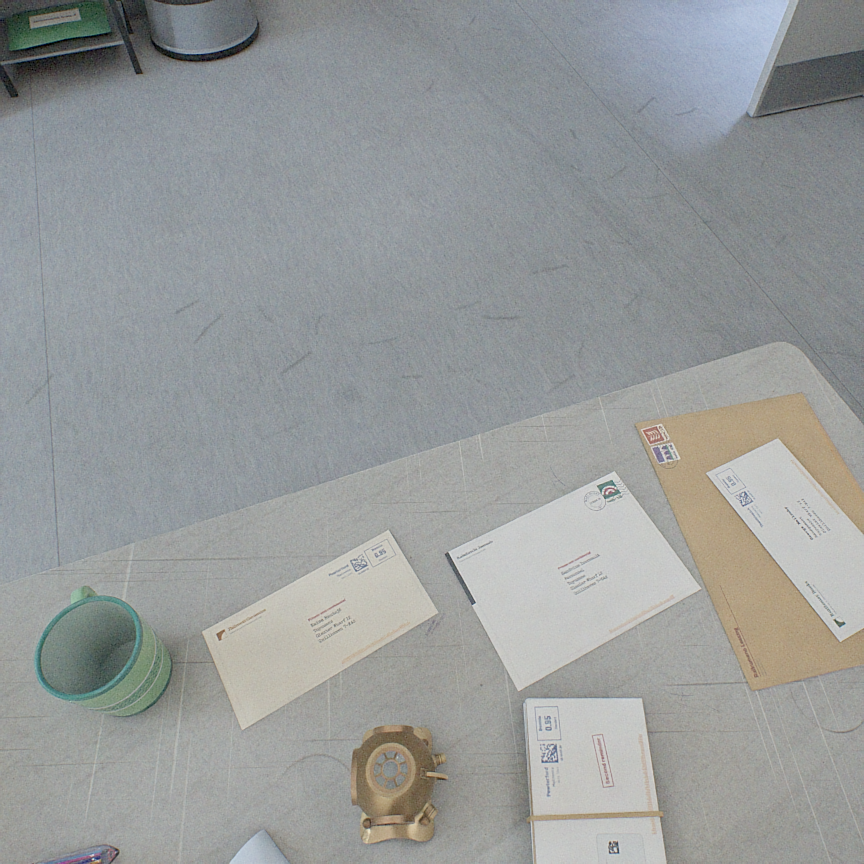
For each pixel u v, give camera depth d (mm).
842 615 735
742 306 2034
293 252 2156
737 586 755
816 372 920
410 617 735
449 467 838
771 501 809
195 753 664
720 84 2680
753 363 928
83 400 1843
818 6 2248
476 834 627
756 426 870
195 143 2465
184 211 2263
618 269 2117
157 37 2754
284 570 766
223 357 1924
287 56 2785
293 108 2585
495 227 2222
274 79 2693
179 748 666
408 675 704
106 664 706
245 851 607
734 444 855
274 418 1811
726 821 633
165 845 623
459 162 2407
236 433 1785
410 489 822
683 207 2278
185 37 2691
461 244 2178
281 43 2840
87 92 2642
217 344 1950
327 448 1760
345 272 2108
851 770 656
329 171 2378
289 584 756
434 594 751
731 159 2420
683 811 637
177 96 2627
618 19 2953
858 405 1837
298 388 1865
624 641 723
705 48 2826
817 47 2381
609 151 2443
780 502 808
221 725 678
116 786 649
